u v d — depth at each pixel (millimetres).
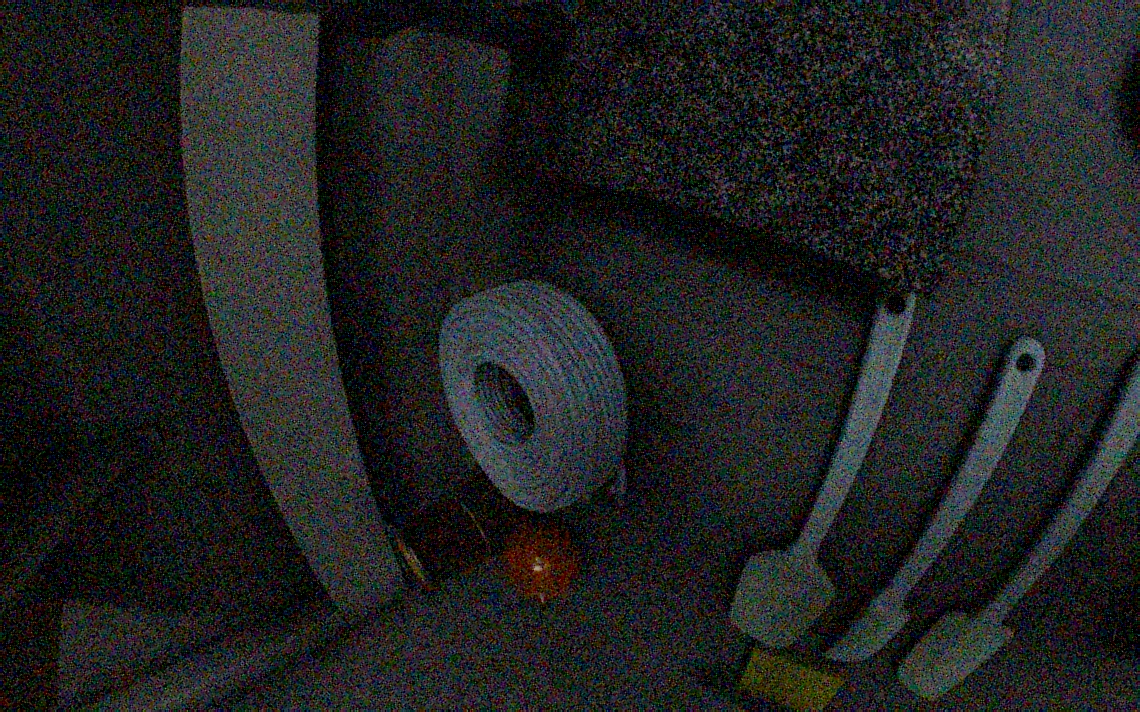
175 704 207
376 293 367
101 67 114
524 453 276
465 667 383
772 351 190
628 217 225
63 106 103
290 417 286
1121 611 65
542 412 239
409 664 373
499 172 285
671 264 216
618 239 234
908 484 153
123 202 164
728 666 270
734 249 189
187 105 152
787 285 176
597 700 358
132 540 210
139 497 216
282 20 172
